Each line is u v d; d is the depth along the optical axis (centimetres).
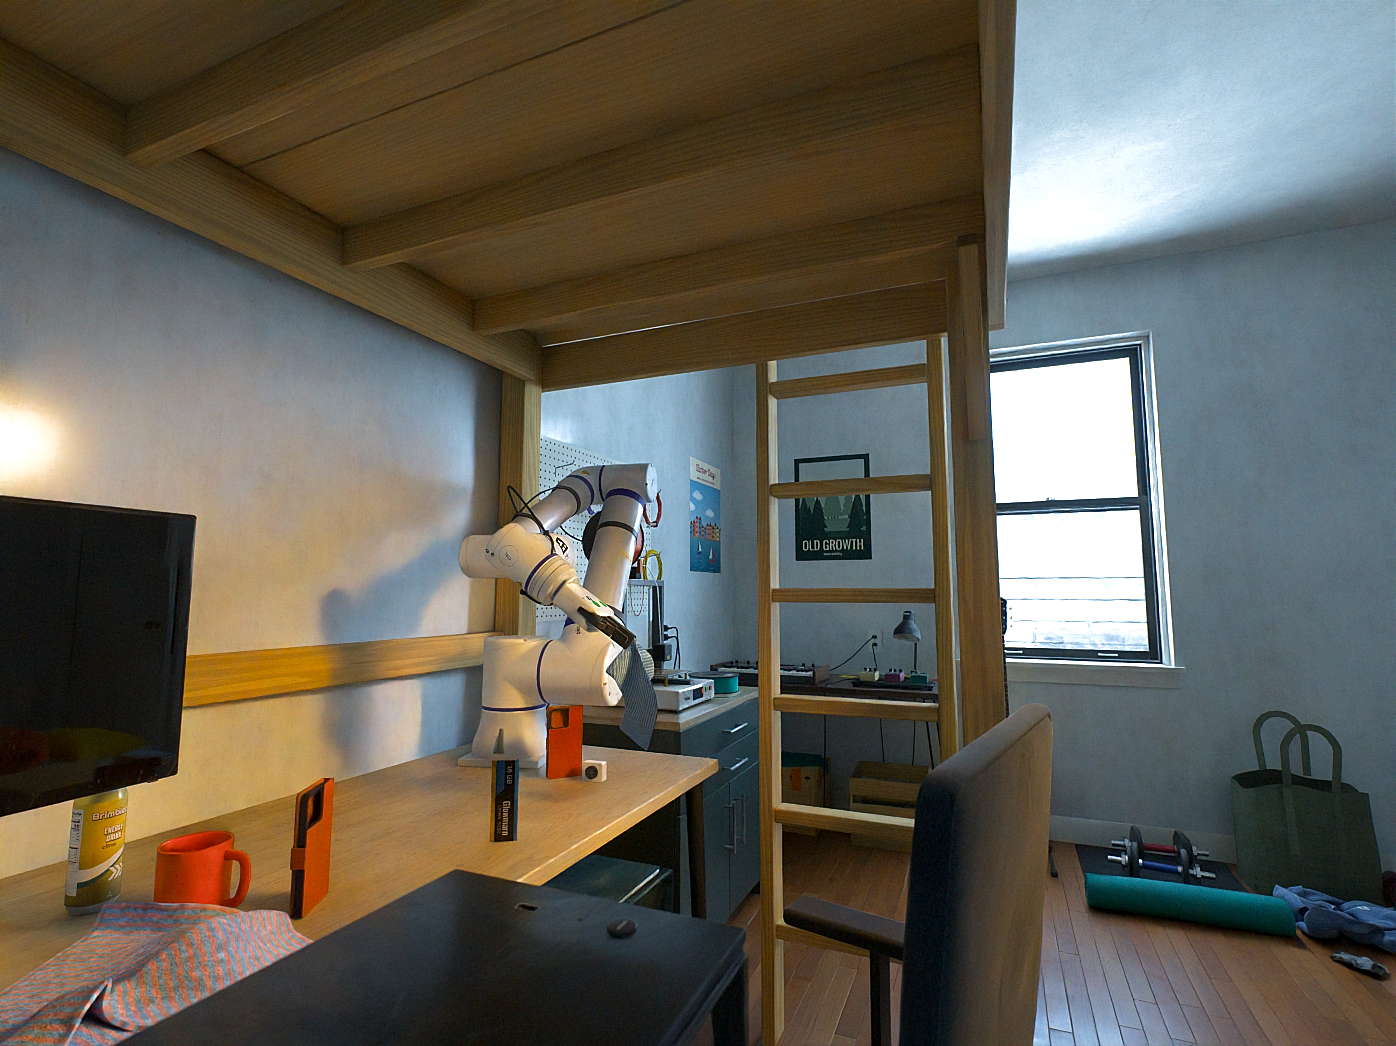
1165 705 310.9
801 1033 181.3
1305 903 242.2
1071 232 305.8
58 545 82.9
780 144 108.7
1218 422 312.9
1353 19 191.9
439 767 164.4
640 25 95.4
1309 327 302.9
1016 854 62.4
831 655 372.6
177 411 128.7
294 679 143.3
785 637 383.7
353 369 164.9
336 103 110.6
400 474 176.7
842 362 385.4
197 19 94.4
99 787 86.1
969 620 154.3
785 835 328.4
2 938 83.3
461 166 127.0
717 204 139.4
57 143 102.7
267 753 141.8
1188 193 275.8
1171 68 209.9
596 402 266.8
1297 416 301.6
